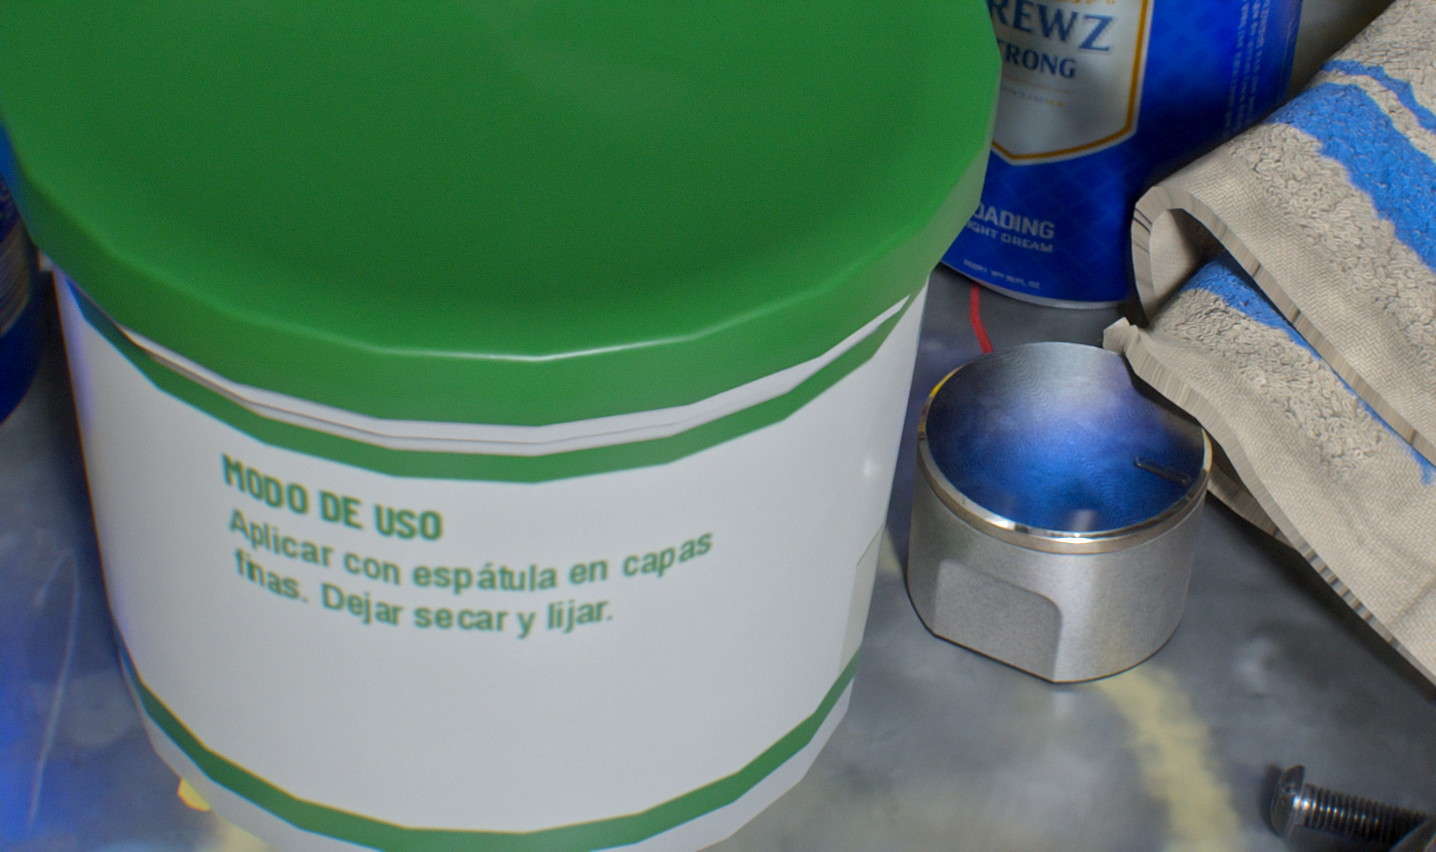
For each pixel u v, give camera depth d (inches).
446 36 21.28
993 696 23.89
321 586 20.85
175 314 19.66
